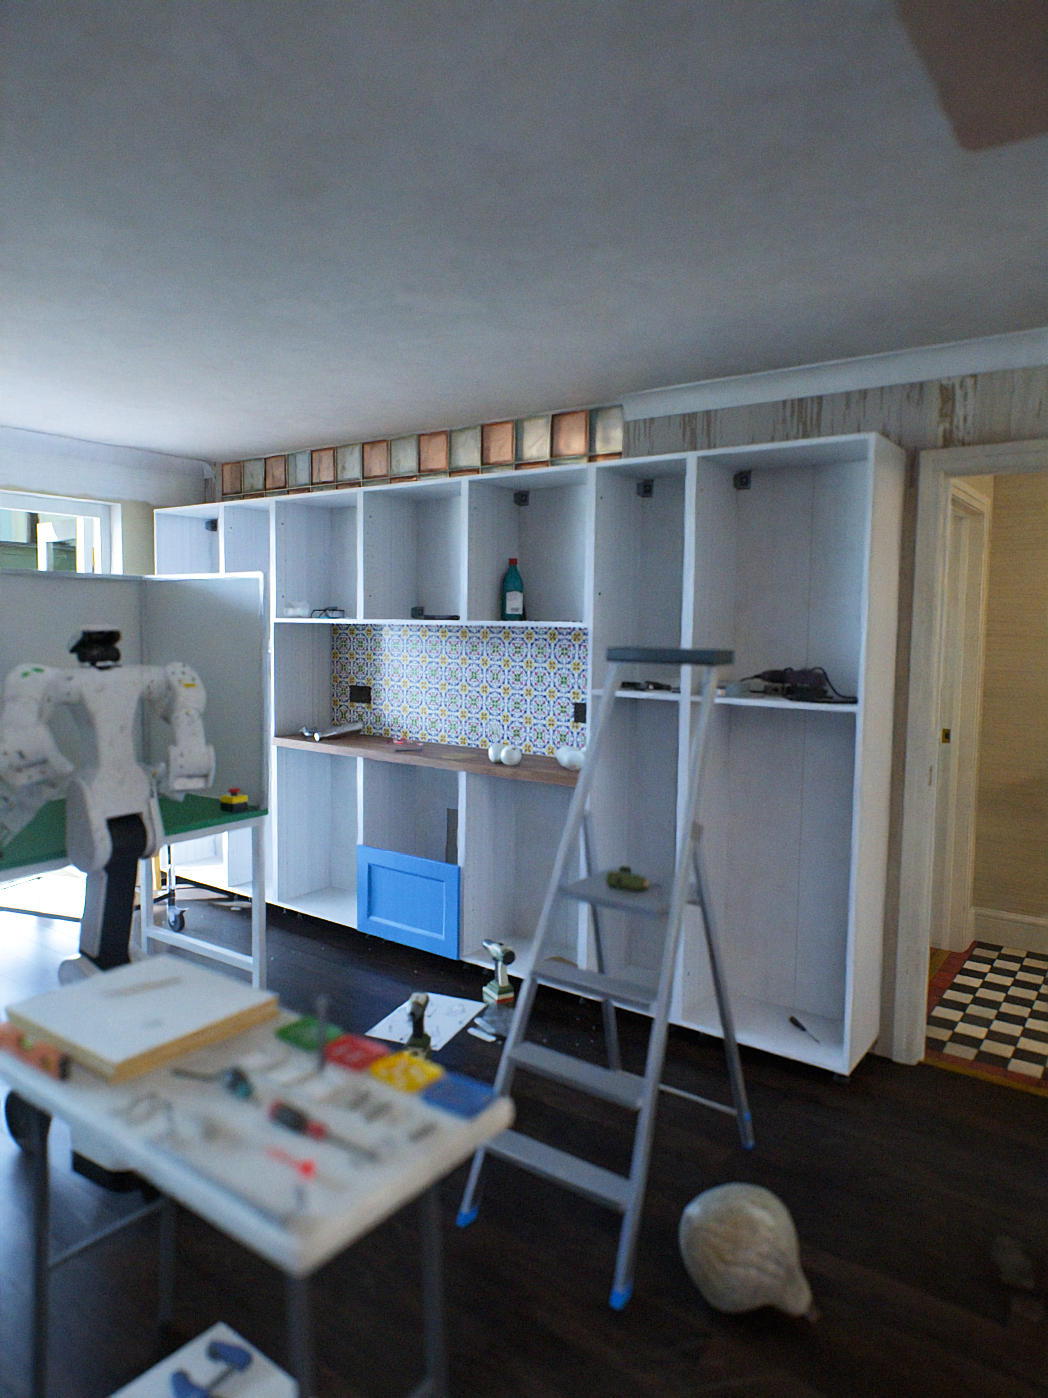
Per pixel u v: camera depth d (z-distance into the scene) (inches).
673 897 87.99
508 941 157.22
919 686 119.38
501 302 100.63
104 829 99.59
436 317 105.89
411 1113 54.38
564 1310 78.16
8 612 128.98
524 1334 75.47
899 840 122.52
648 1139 82.62
